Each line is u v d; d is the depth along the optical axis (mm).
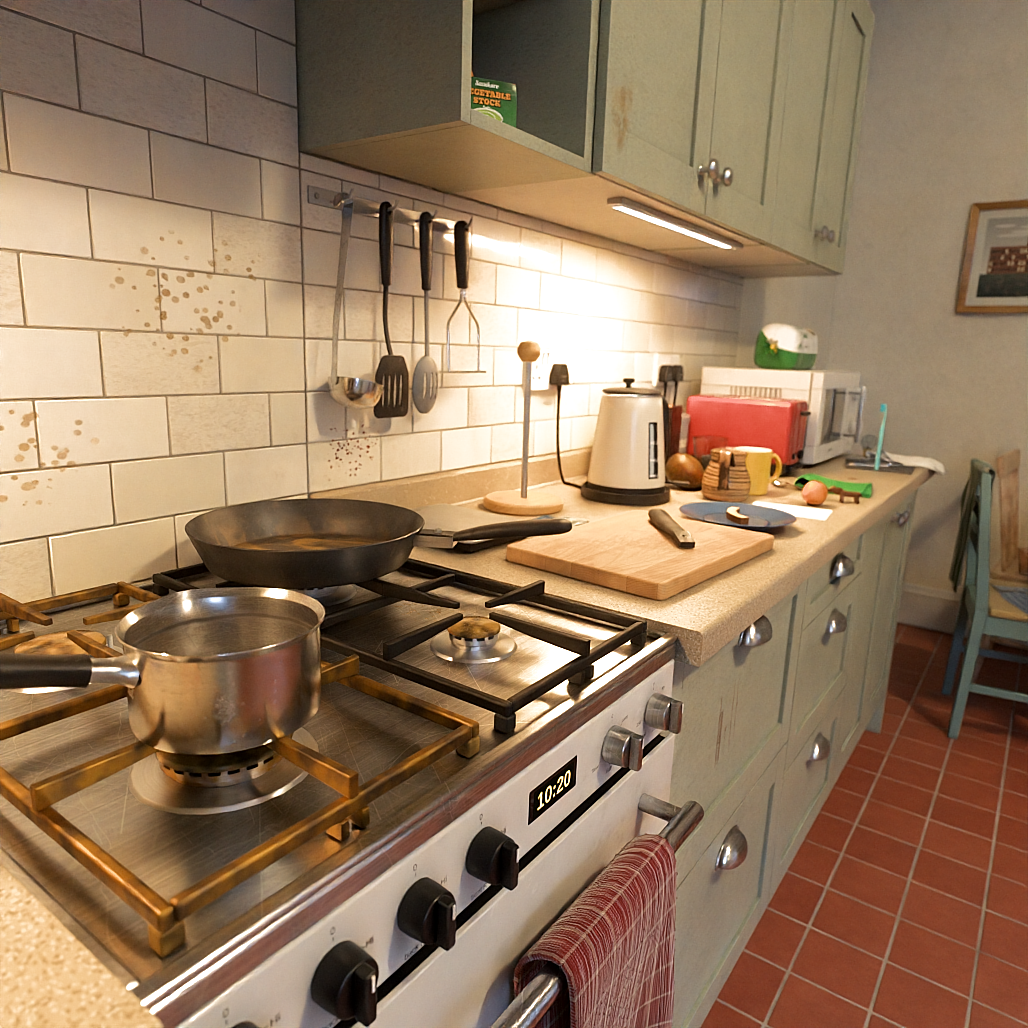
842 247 2263
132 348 897
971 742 2435
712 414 1929
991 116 3040
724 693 1050
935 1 3090
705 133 1371
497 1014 599
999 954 1560
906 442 3405
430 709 591
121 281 875
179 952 380
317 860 451
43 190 796
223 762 509
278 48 992
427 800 502
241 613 595
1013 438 3165
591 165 1117
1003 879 1788
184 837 467
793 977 1483
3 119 759
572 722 644
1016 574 2767
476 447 1466
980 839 1937
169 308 927
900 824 1988
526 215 1495
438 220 1279
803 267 2154
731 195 1513
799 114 1793
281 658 494
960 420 3268
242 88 962
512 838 591
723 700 1052
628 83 1129
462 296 1365
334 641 718
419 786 530
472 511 1250
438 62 884
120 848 455
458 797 523
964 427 3263
